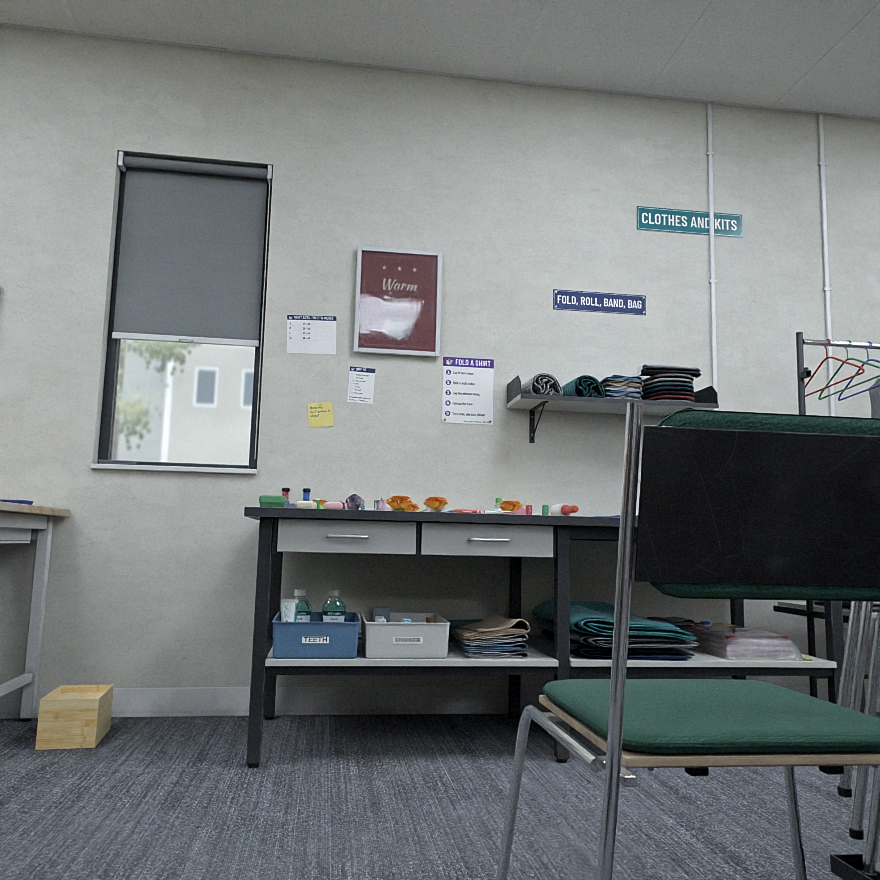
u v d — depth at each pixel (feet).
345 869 5.300
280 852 5.563
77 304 10.194
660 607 10.790
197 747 8.286
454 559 10.469
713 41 10.471
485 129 11.330
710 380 11.330
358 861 5.436
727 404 11.320
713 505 2.898
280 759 7.898
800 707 3.559
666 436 2.858
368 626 7.897
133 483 10.008
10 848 5.553
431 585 10.381
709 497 2.894
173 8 10.074
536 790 7.092
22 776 7.193
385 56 10.941
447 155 11.194
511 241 11.167
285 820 6.194
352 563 10.271
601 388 10.352
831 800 7.044
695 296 11.467
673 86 11.498
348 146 10.999
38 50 10.547
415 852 5.615
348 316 10.687
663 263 11.461
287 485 10.280
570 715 3.763
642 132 11.684
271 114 10.898
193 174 10.805
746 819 6.482
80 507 9.880
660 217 11.537
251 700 7.645
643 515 2.863
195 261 10.643
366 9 9.993
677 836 6.057
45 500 9.832
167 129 10.660
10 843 5.642
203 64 10.850
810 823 6.433
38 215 10.269
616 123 11.642
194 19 10.273
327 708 9.979
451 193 11.129
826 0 9.666
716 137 11.851
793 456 2.930
